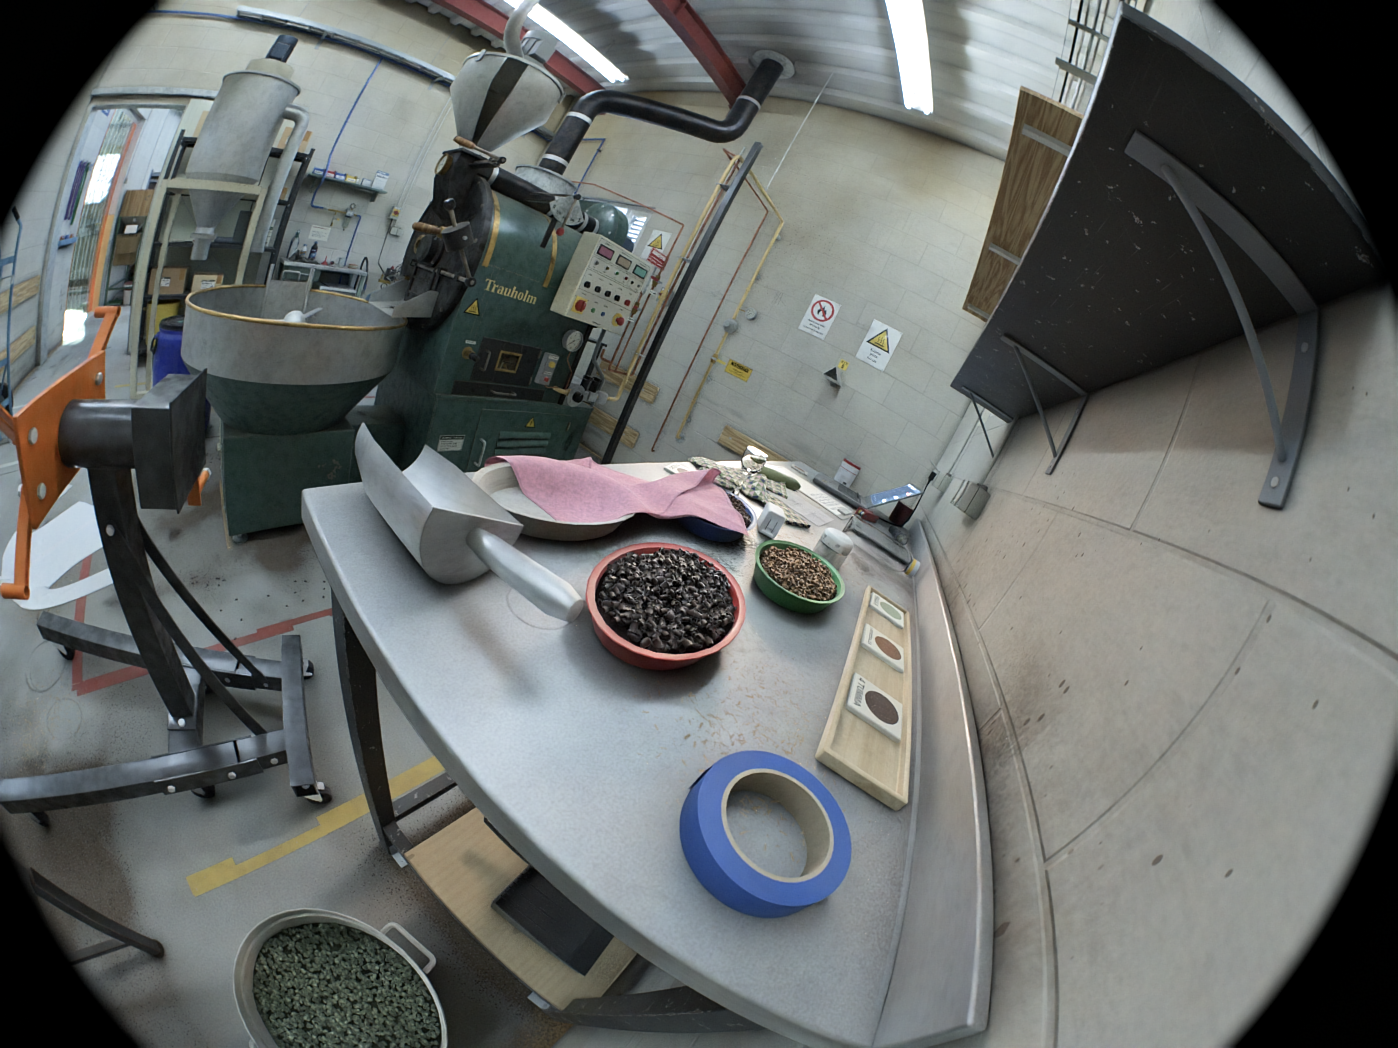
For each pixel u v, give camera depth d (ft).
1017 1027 0.190
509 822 0.588
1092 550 0.953
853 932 0.573
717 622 1.211
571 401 6.576
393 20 3.712
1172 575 0.525
